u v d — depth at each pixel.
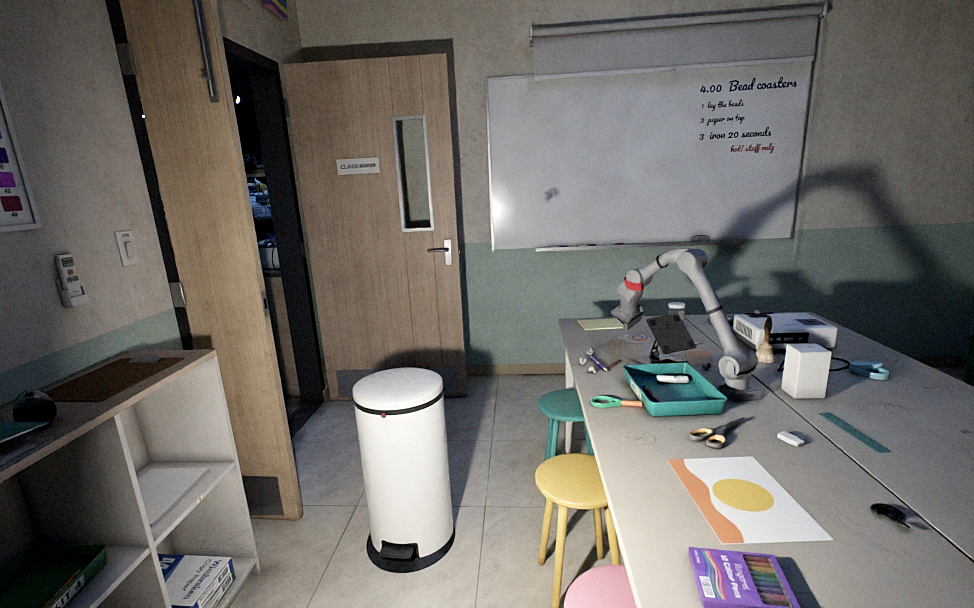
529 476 2.479
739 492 1.095
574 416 2.109
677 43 3.010
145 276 1.854
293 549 2.063
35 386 1.426
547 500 1.797
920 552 0.904
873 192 3.234
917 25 2.965
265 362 2.029
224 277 1.946
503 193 3.409
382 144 2.987
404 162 3.418
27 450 1.064
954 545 0.920
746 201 3.298
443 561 1.954
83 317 1.588
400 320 3.286
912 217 3.257
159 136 1.821
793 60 2.978
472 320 3.691
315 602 1.793
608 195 3.357
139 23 1.720
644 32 3.007
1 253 1.342
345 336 3.334
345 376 3.412
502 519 2.177
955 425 1.322
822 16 2.907
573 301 3.590
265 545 2.094
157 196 1.923
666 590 0.852
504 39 3.161
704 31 2.981
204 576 1.695
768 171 3.237
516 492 2.358
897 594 0.820
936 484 1.089
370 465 1.878
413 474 1.855
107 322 1.679
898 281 3.374
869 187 3.228
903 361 1.753
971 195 3.193
